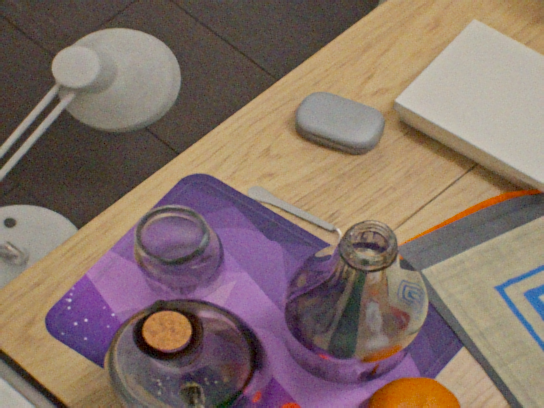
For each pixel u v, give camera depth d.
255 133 1.040
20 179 1.823
